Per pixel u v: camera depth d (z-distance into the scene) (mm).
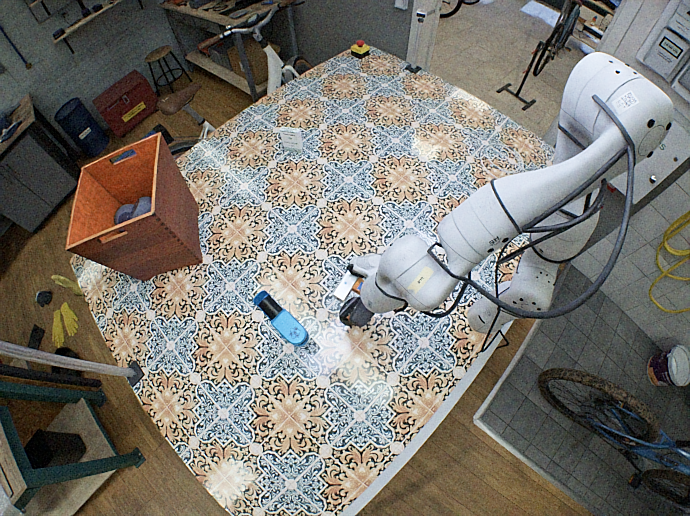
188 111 1332
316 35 2015
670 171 855
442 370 772
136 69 2388
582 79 220
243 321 831
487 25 3333
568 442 1375
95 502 1179
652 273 1334
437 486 1334
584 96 222
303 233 945
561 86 2766
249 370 774
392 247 387
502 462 1365
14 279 1816
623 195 1241
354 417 725
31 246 1956
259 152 1091
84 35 1721
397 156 1074
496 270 597
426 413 726
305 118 1165
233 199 1003
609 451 1314
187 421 708
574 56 3159
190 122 2463
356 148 1090
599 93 206
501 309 630
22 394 885
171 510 1231
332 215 971
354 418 724
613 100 194
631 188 180
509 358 1614
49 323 1671
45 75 1649
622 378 1503
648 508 1082
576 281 1801
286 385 759
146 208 738
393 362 784
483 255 329
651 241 1235
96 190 721
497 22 3412
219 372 769
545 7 3997
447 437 1446
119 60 2173
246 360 785
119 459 1178
